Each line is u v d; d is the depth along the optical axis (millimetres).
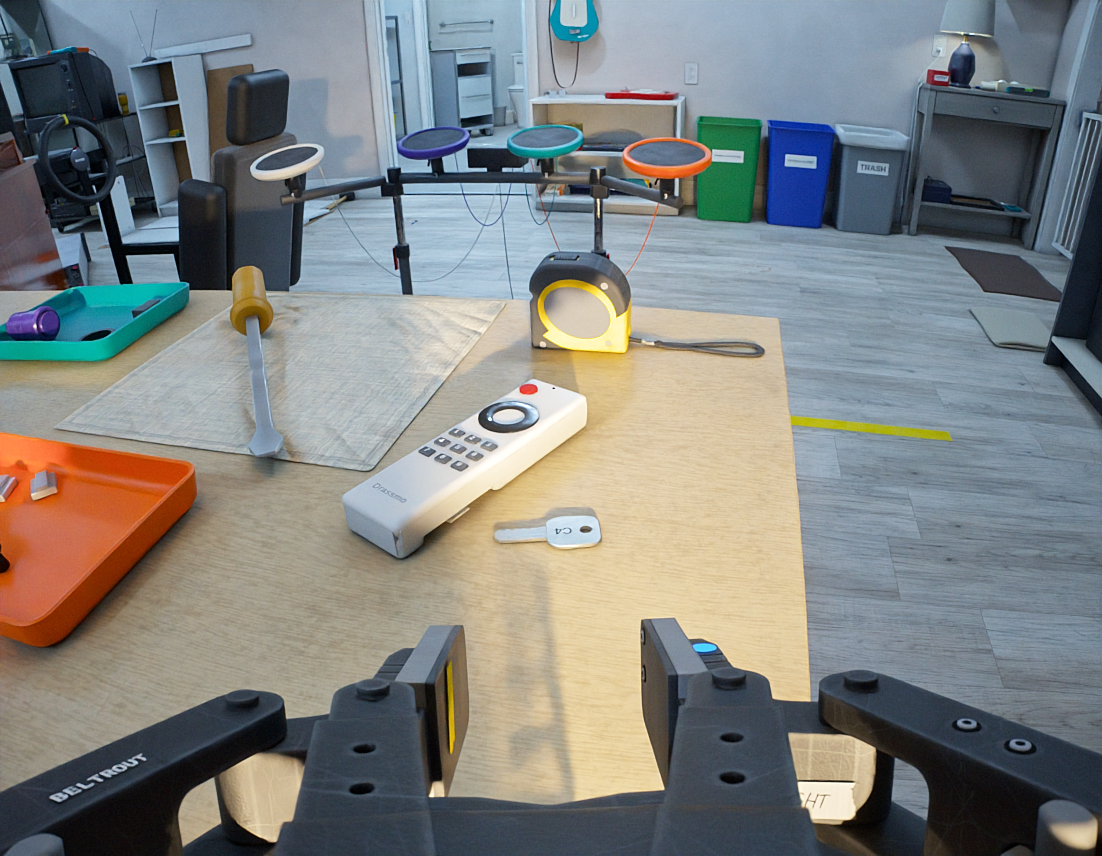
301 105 4149
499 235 3468
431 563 322
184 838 202
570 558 324
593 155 3637
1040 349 2241
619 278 498
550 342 513
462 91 6222
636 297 2672
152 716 244
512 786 224
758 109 3616
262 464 396
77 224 4602
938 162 3513
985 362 2170
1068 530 1423
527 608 297
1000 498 1539
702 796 58
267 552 329
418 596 304
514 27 7050
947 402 1940
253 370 468
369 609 297
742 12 3364
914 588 1306
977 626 1207
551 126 1744
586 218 3716
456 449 362
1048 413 1876
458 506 343
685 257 3099
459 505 344
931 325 2436
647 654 133
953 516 1491
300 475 386
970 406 1918
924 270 2989
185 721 86
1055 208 3197
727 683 97
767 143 3702
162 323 602
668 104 3400
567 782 225
